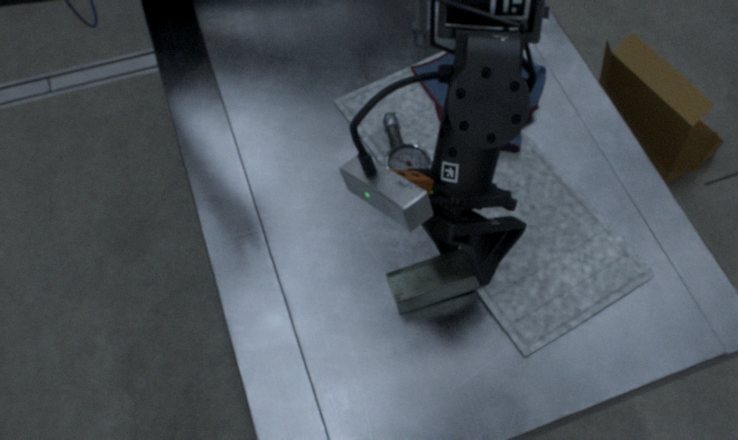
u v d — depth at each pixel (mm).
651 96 1473
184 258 1557
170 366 1432
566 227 612
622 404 1426
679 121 1439
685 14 2009
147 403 1392
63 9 1929
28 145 1696
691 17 2004
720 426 1410
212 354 1448
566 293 580
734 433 1404
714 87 1872
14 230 1577
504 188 631
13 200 1617
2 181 1641
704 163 1743
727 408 1430
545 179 637
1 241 1562
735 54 1936
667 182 1687
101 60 1841
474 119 372
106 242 1570
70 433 1357
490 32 383
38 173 1656
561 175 640
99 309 1489
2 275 1520
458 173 456
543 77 696
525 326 564
